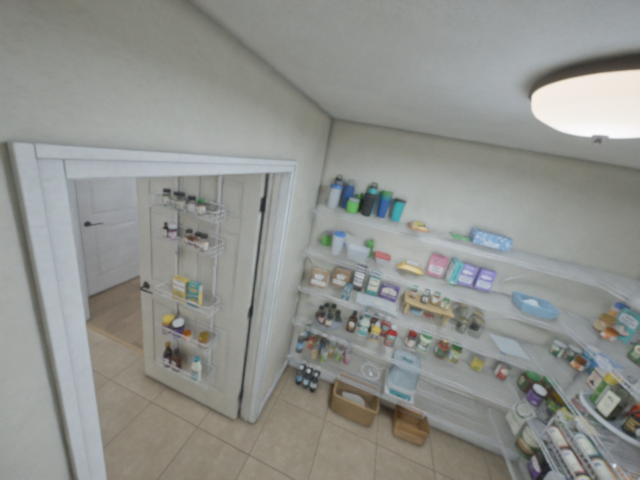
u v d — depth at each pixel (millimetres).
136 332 2494
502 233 1638
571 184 1468
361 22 480
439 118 1133
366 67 703
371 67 695
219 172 760
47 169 381
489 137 1332
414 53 562
